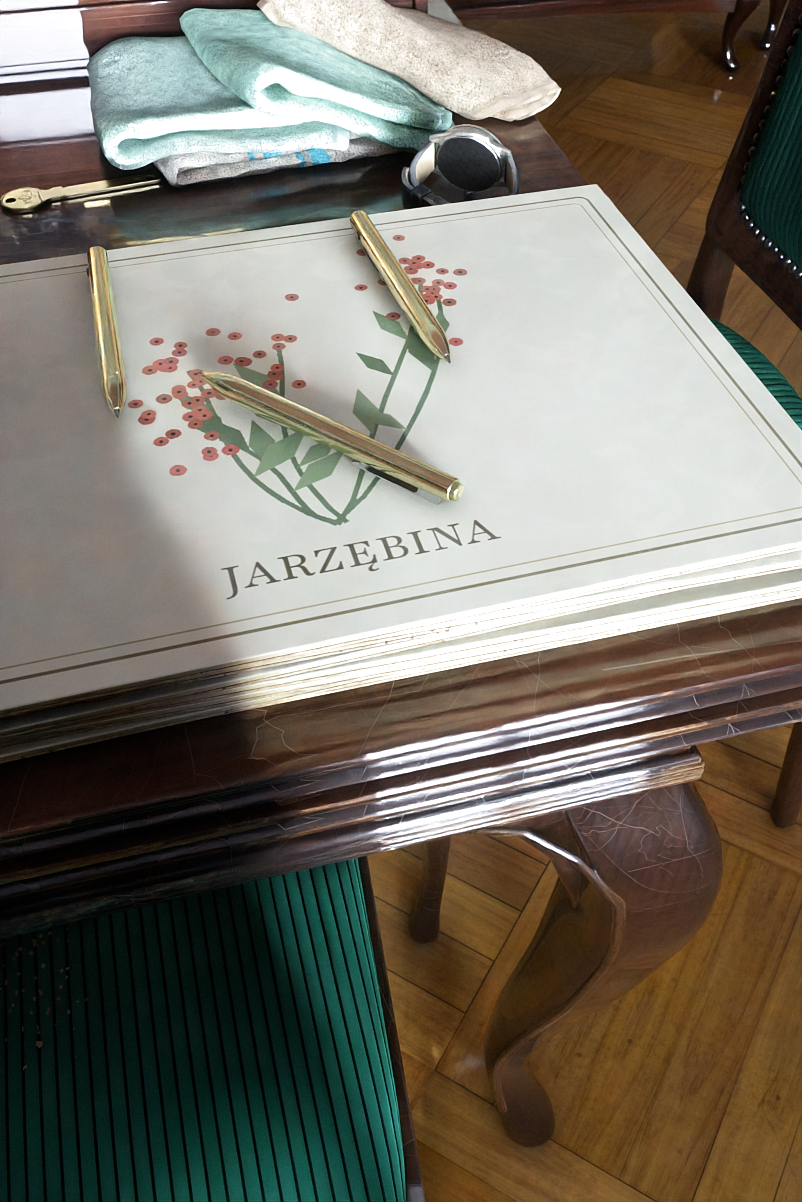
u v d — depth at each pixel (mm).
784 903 1201
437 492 433
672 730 444
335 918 676
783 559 428
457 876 1221
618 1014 1118
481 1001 1126
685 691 425
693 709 442
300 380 496
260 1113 580
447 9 895
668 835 596
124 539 427
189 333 521
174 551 423
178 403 485
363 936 682
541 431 473
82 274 555
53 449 463
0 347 513
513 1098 981
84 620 399
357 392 491
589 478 453
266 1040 608
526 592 409
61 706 388
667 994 1132
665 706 440
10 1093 574
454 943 1168
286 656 392
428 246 575
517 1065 939
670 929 647
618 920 619
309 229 586
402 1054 1089
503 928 1180
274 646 391
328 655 405
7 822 383
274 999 626
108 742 406
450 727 412
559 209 602
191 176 685
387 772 420
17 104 771
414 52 734
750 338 1923
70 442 466
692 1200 1002
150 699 392
